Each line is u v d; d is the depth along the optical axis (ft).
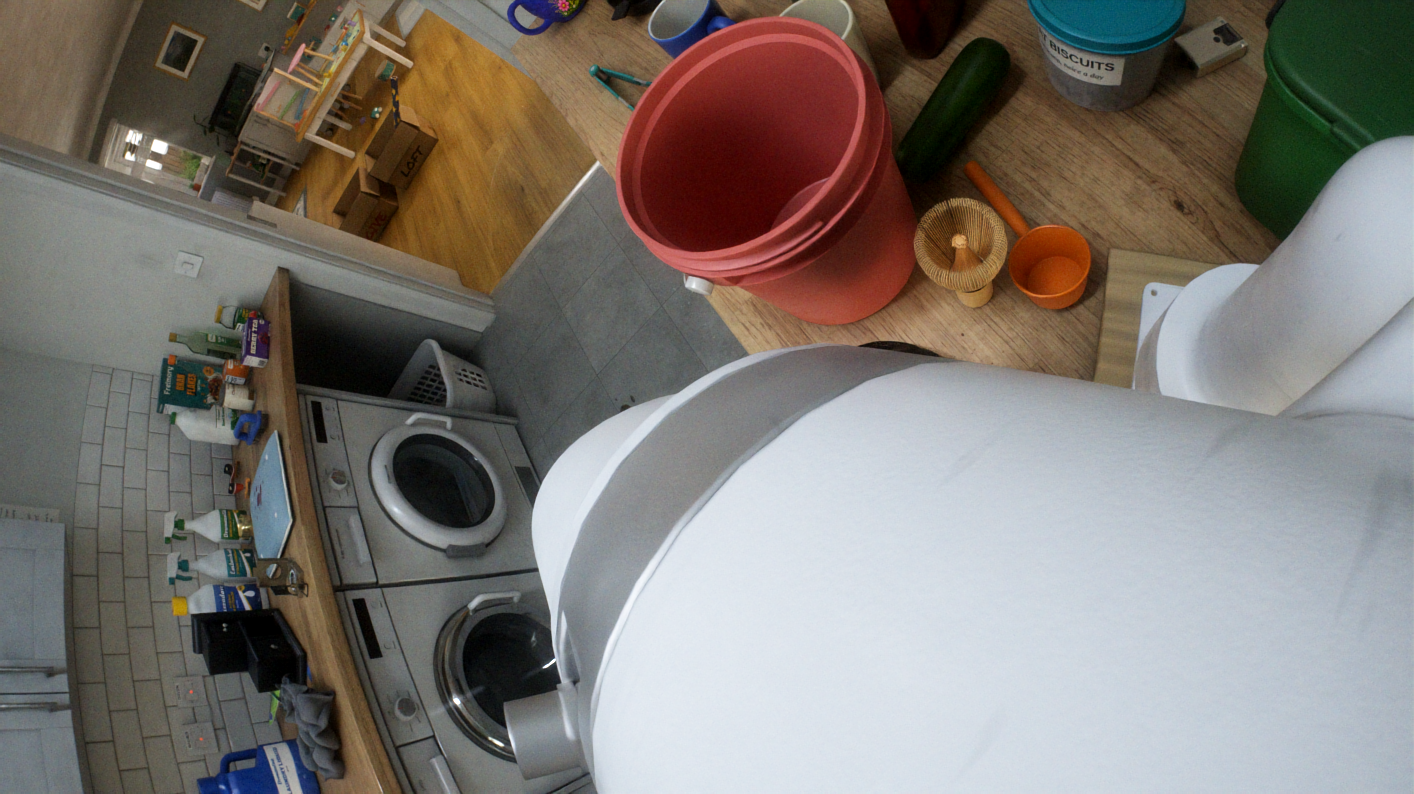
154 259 3.691
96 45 7.233
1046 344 1.239
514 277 7.121
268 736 3.266
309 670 3.055
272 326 4.423
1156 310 1.054
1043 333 1.246
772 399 0.179
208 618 2.919
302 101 10.373
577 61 2.414
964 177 1.406
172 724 2.647
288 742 3.004
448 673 3.471
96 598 2.697
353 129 12.723
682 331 5.531
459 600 4.176
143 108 11.015
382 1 13.165
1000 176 1.354
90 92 8.543
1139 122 1.166
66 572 2.218
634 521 0.170
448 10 4.076
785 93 1.242
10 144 2.100
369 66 13.519
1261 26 0.973
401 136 8.761
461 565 4.462
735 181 1.469
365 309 5.775
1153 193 1.135
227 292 4.498
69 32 5.133
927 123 1.341
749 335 1.669
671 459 0.181
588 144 2.227
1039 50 1.330
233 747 2.948
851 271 1.175
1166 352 0.858
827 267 1.110
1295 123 0.647
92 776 1.828
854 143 0.865
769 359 0.224
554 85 2.468
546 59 2.568
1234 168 1.021
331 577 3.383
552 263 6.753
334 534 3.640
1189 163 1.088
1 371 2.714
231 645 2.854
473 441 5.749
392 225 9.665
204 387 4.588
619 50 2.263
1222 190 1.037
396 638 3.459
